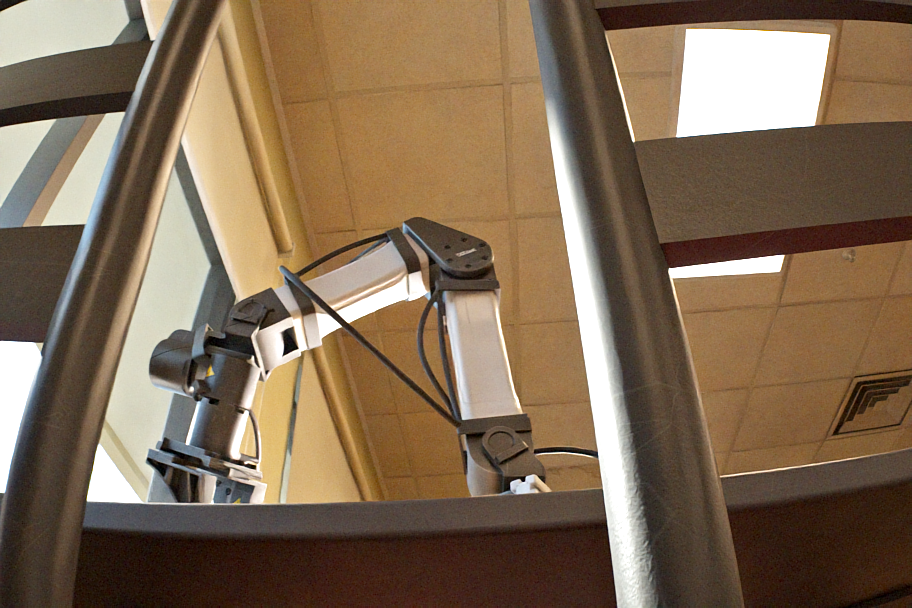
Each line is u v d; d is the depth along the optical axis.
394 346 3.564
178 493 0.755
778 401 3.984
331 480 3.036
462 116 2.701
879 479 0.495
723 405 3.984
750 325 3.536
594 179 0.176
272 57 2.494
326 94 2.622
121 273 0.189
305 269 0.887
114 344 0.179
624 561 0.123
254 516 0.515
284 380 2.568
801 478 0.504
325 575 0.543
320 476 2.851
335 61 2.522
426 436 4.085
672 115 2.658
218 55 1.946
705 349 3.648
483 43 2.495
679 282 3.320
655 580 0.116
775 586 0.603
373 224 3.054
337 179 2.881
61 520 0.144
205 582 0.559
